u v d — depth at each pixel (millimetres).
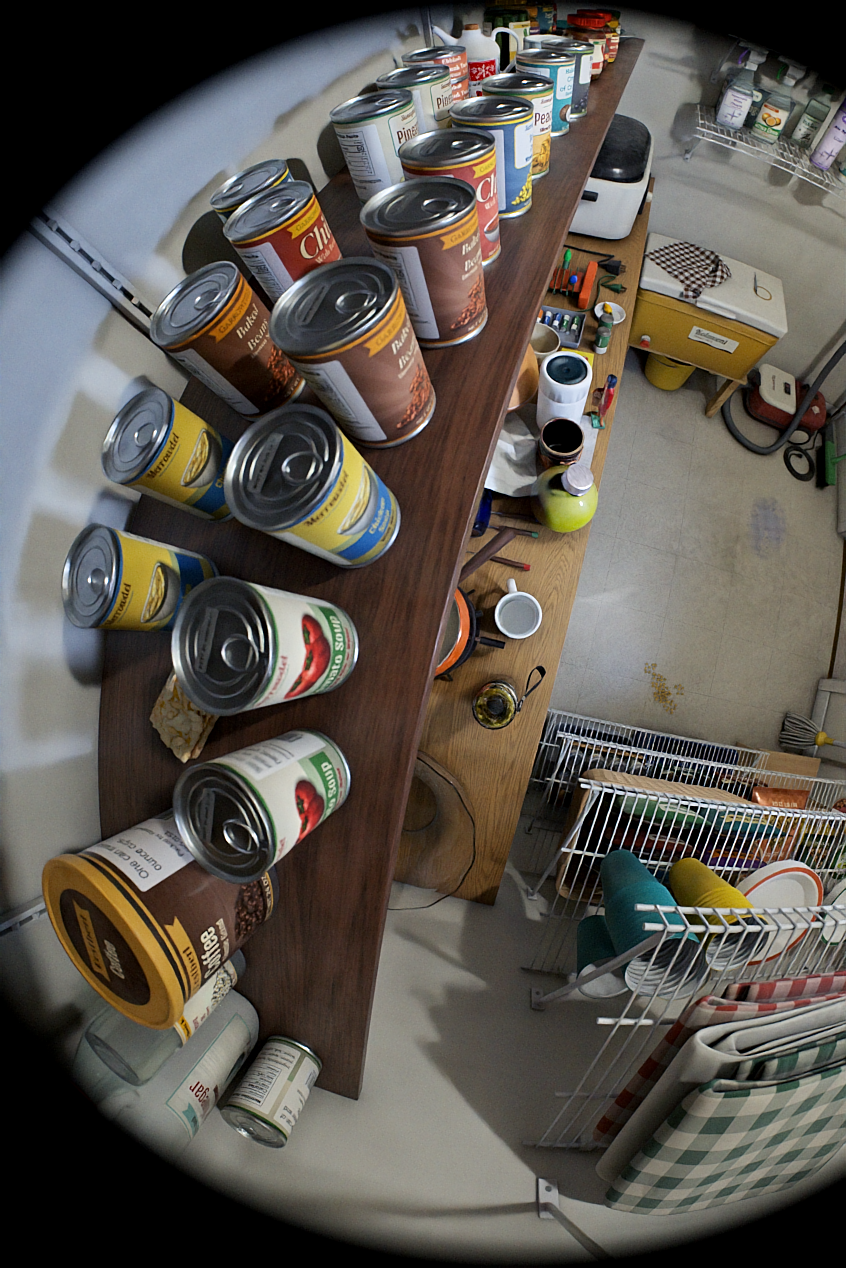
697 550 1646
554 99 222
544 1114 265
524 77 166
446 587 256
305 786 194
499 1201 147
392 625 255
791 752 1565
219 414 263
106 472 159
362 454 260
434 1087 283
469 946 577
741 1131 117
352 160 208
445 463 259
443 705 730
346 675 249
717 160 652
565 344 748
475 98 161
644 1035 407
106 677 254
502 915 691
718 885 432
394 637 255
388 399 208
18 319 93
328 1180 133
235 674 156
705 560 1644
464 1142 214
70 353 145
